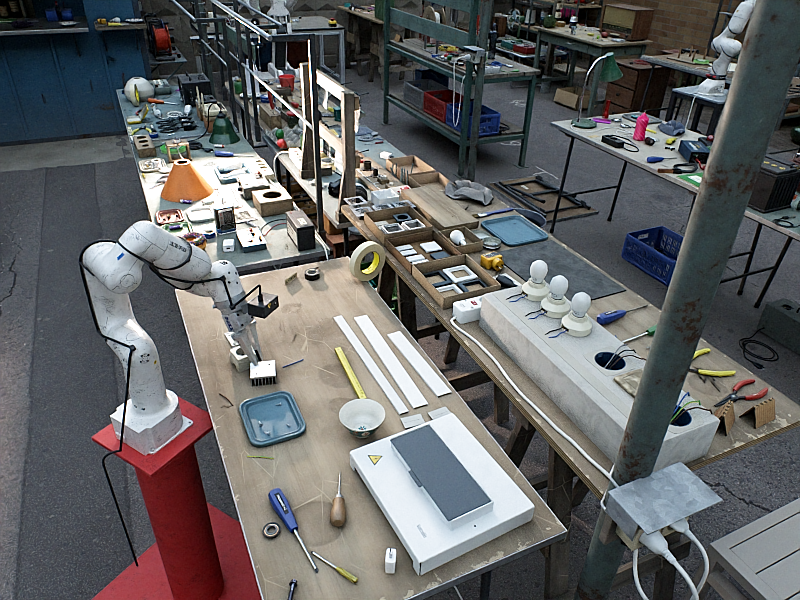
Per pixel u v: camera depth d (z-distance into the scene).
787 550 1.501
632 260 3.742
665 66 5.327
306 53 7.454
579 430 1.333
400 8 8.252
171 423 1.470
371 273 1.983
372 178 2.769
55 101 5.248
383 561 1.130
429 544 1.117
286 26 5.882
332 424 1.426
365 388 1.538
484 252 2.024
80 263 1.325
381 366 1.614
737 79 0.696
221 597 1.863
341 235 3.321
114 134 5.572
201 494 1.648
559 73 7.629
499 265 1.914
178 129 3.404
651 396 0.927
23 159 5.004
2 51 4.914
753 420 1.374
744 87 0.688
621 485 1.036
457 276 1.876
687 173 3.021
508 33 9.121
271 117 3.402
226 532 2.057
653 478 1.013
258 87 4.071
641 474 1.008
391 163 2.869
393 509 1.181
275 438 1.373
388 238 2.027
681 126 3.596
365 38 8.256
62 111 5.307
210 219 2.397
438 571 1.115
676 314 0.849
